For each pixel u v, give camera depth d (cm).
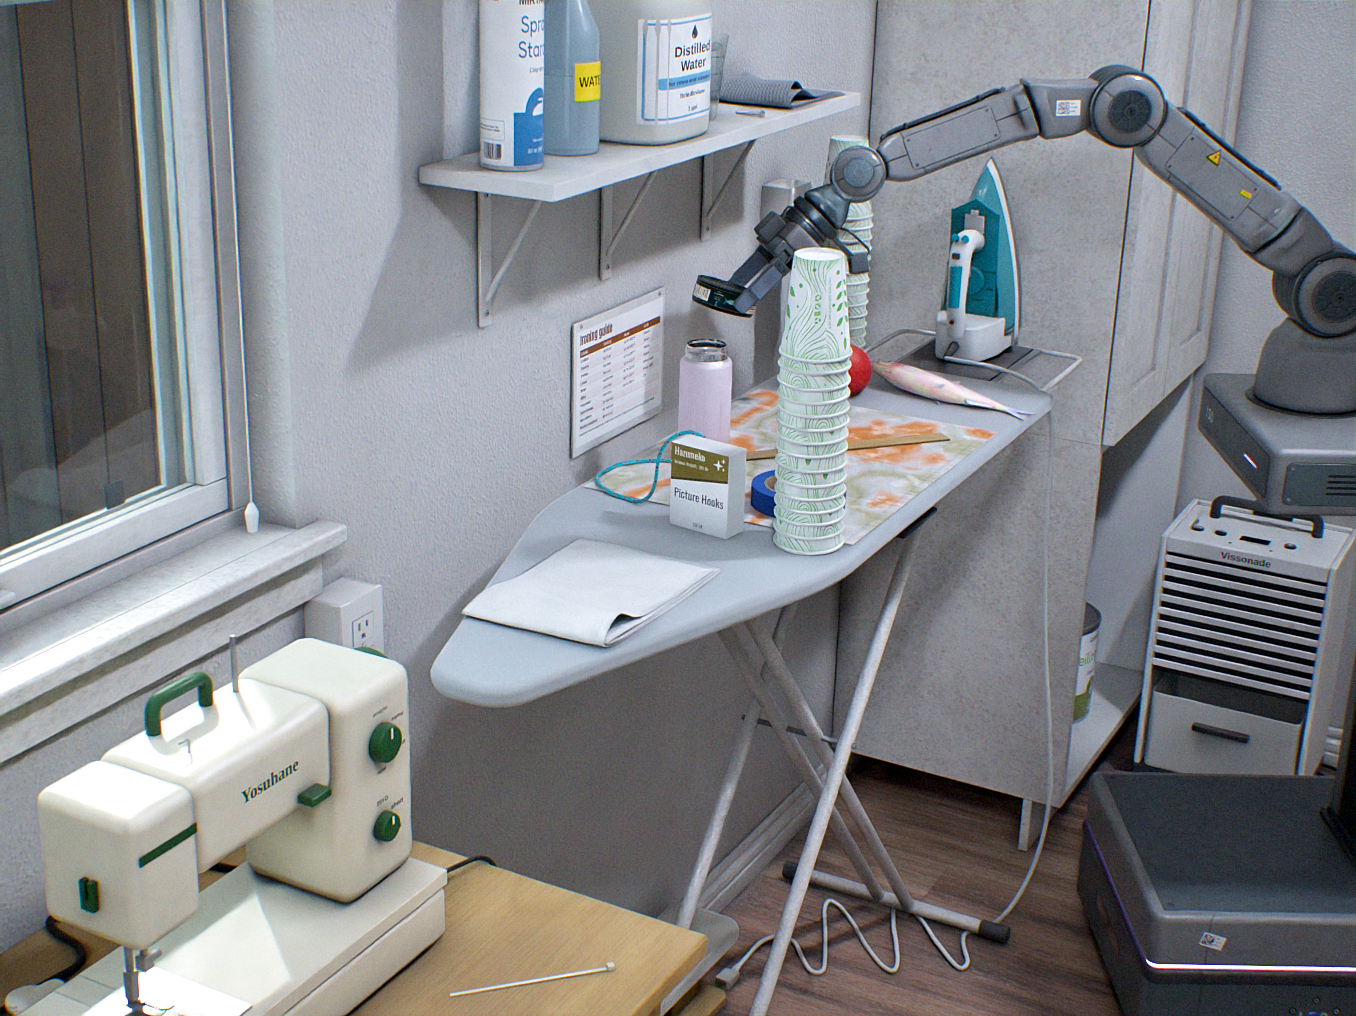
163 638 180.7
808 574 210.0
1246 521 347.1
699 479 218.8
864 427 257.9
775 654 241.3
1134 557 370.1
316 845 163.1
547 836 258.4
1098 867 300.6
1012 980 298.1
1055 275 301.3
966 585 324.8
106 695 175.3
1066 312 302.2
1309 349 257.7
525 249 225.7
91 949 170.4
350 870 163.0
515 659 188.2
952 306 285.0
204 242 185.8
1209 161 251.3
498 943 172.9
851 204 272.7
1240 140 340.5
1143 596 371.5
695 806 299.8
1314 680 334.3
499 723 241.4
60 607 177.5
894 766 362.2
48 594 175.9
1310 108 333.2
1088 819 309.5
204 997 151.6
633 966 170.2
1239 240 255.0
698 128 223.9
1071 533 312.8
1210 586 340.0
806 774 274.8
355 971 160.5
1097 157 292.6
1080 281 299.6
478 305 219.2
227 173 186.2
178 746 148.8
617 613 192.4
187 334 187.5
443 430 217.8
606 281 244.0
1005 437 257.4
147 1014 148.1
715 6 255.7
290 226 187.5
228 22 182.4
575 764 261.6
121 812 139.3
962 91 299.8
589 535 219.1
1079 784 357.5
